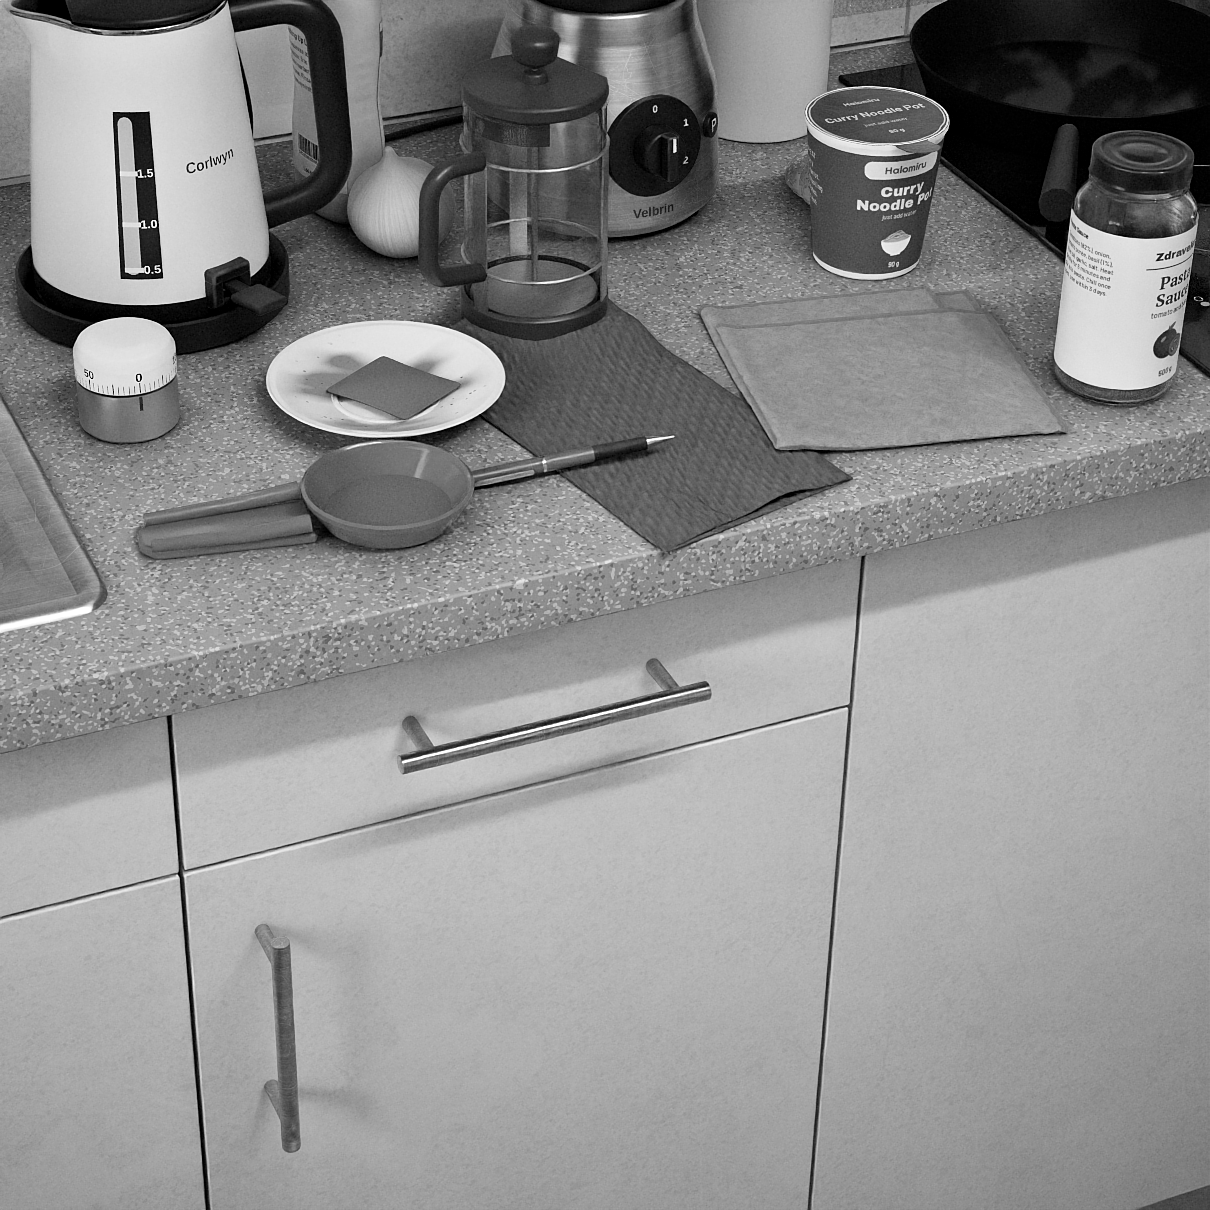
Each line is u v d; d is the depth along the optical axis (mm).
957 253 1998
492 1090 1905
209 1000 1761
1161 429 1798
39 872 1657
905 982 2020
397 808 1743
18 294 1890
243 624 1597
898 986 2020
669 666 1774
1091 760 1979
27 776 1618
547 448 1760
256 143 2133
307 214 1915
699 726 1811
